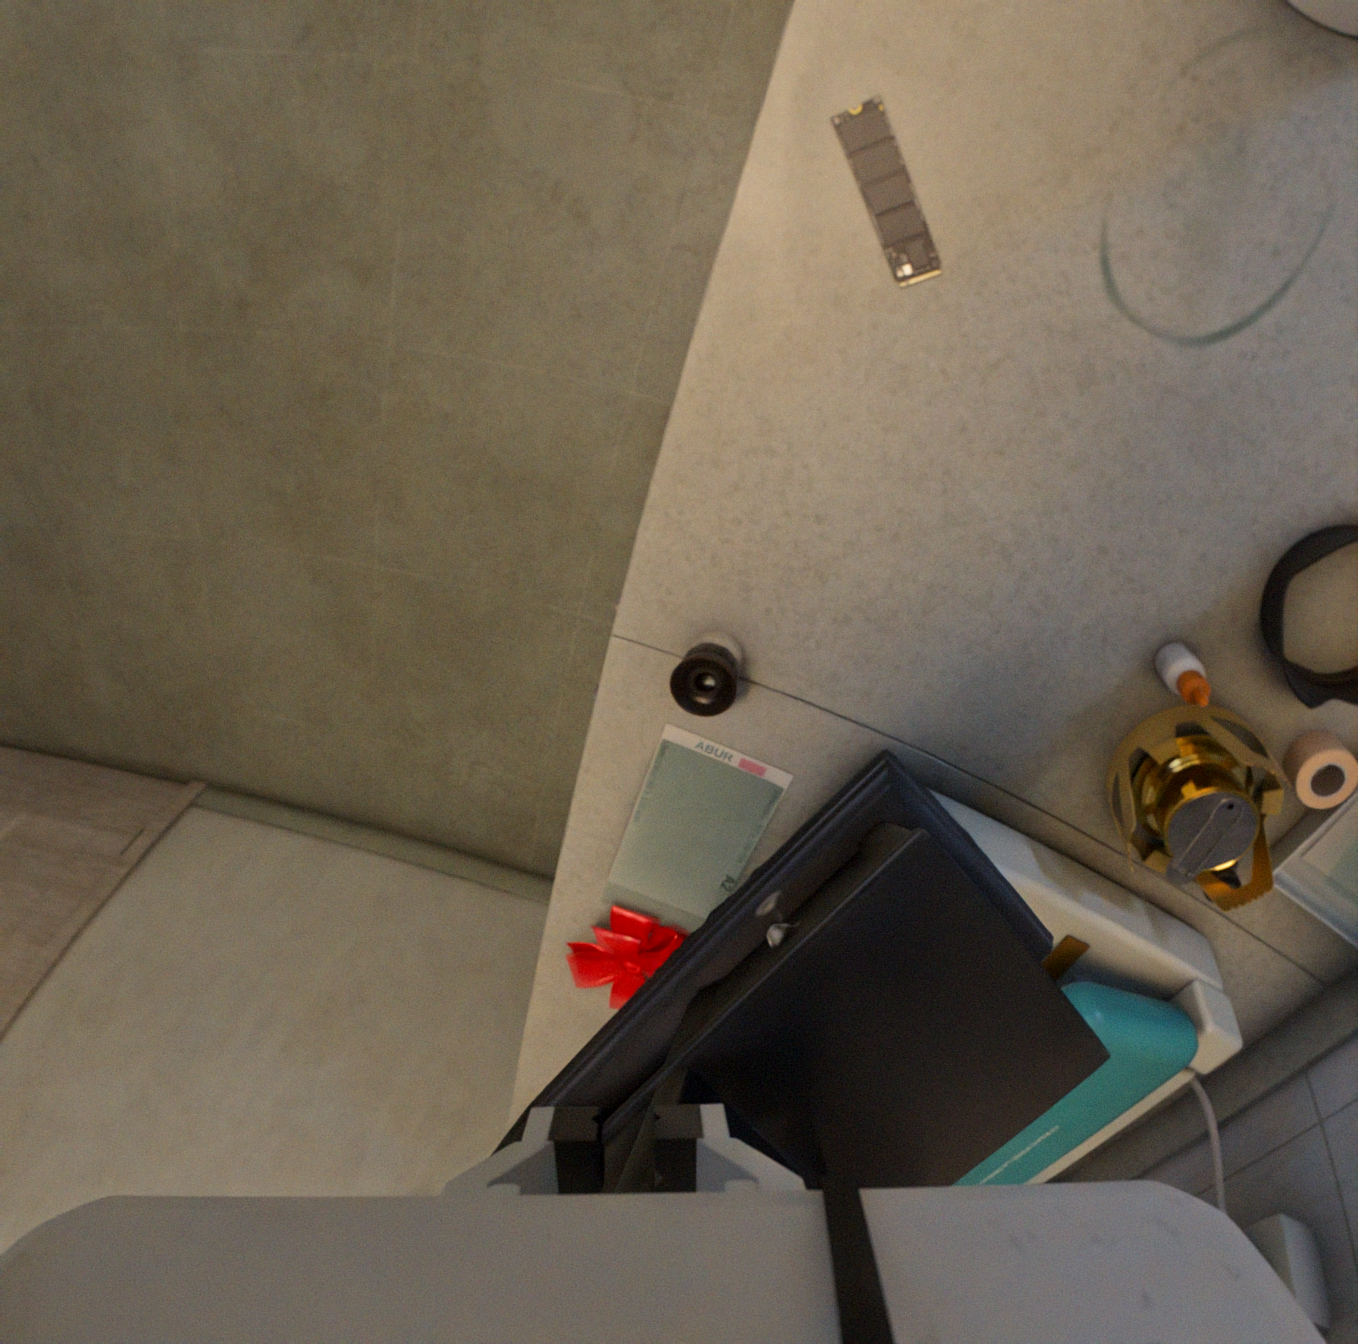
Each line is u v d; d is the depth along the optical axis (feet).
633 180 1.854
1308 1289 1.365
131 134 1.573
